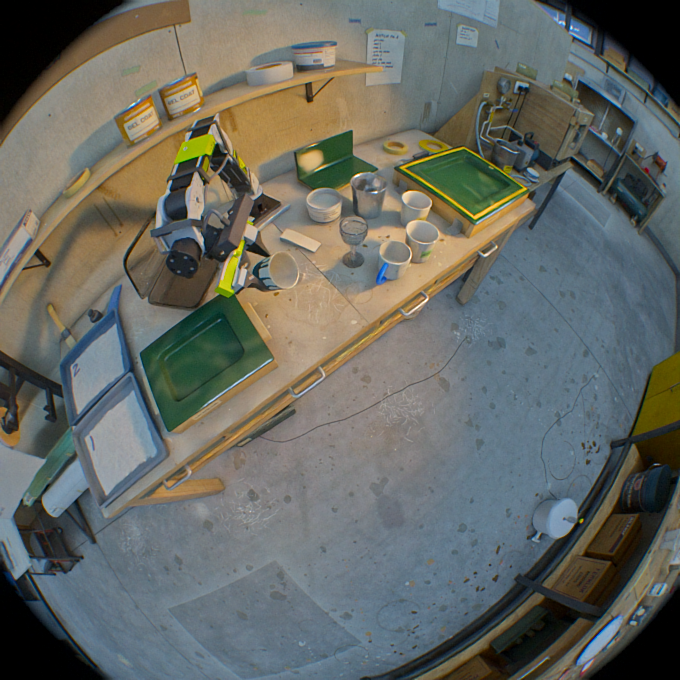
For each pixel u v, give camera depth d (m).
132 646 0.650
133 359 0.700
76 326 0.755
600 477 1.233
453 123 1.040
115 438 0.603
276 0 0.299
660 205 1.555
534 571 1.052
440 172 0.927
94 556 1.020
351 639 0.965
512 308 1.716
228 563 1.155
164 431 0.623
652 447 1.002
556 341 1.620
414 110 1.059
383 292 0.764
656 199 1.733
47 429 0.885
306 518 1.274
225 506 1.287
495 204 0.819
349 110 0.898
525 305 1.726
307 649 0.925
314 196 0.852
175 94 0.386
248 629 0.970
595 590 0.527
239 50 0.446
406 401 1.501
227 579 1.112
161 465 0.588
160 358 0.642
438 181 0.901
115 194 0.590
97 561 1.007
